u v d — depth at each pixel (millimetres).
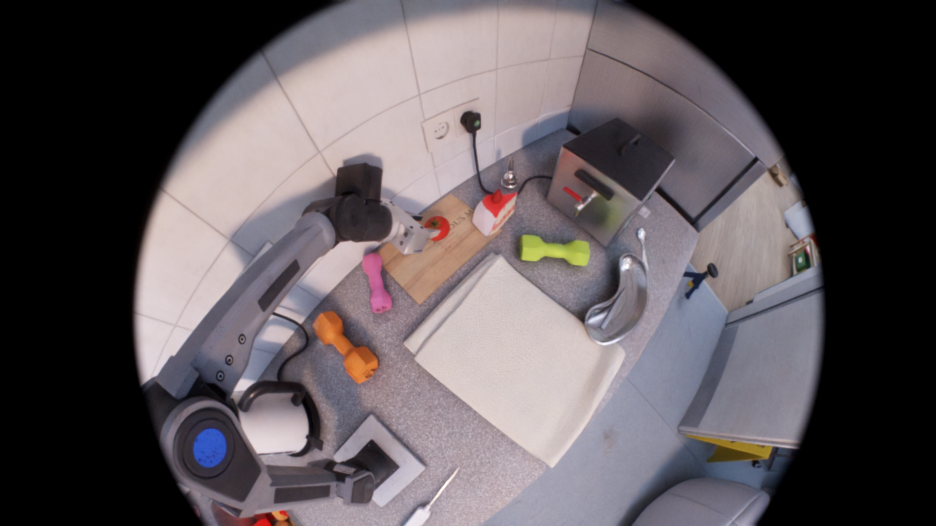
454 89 338
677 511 710
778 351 675
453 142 466
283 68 129
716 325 1372
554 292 515
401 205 516
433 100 335
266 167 216
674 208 608
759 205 1830
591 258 537
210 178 153
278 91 148
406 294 521
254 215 250
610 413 1258
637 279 512
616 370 428
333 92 206
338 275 519
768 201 1889
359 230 280
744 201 1817
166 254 145
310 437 398
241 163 179
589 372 444
